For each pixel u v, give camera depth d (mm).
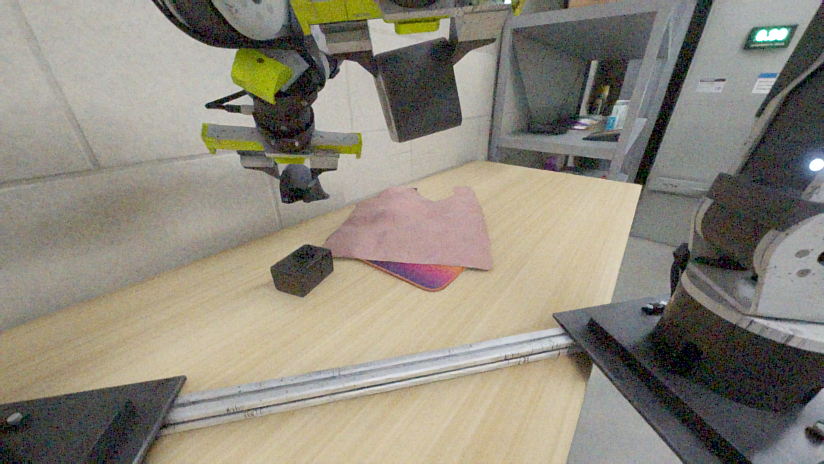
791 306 171
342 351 293
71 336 310
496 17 232
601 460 932
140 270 405
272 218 538
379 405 242
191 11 216
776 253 159
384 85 284
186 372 270
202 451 211
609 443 977
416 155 823
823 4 154
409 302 361
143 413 210
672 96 2467
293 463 204
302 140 331
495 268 429
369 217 557
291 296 371
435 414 235
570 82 1866
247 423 229
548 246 489
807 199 149
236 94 307
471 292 378
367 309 349
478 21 233
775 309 174
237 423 229
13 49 276
